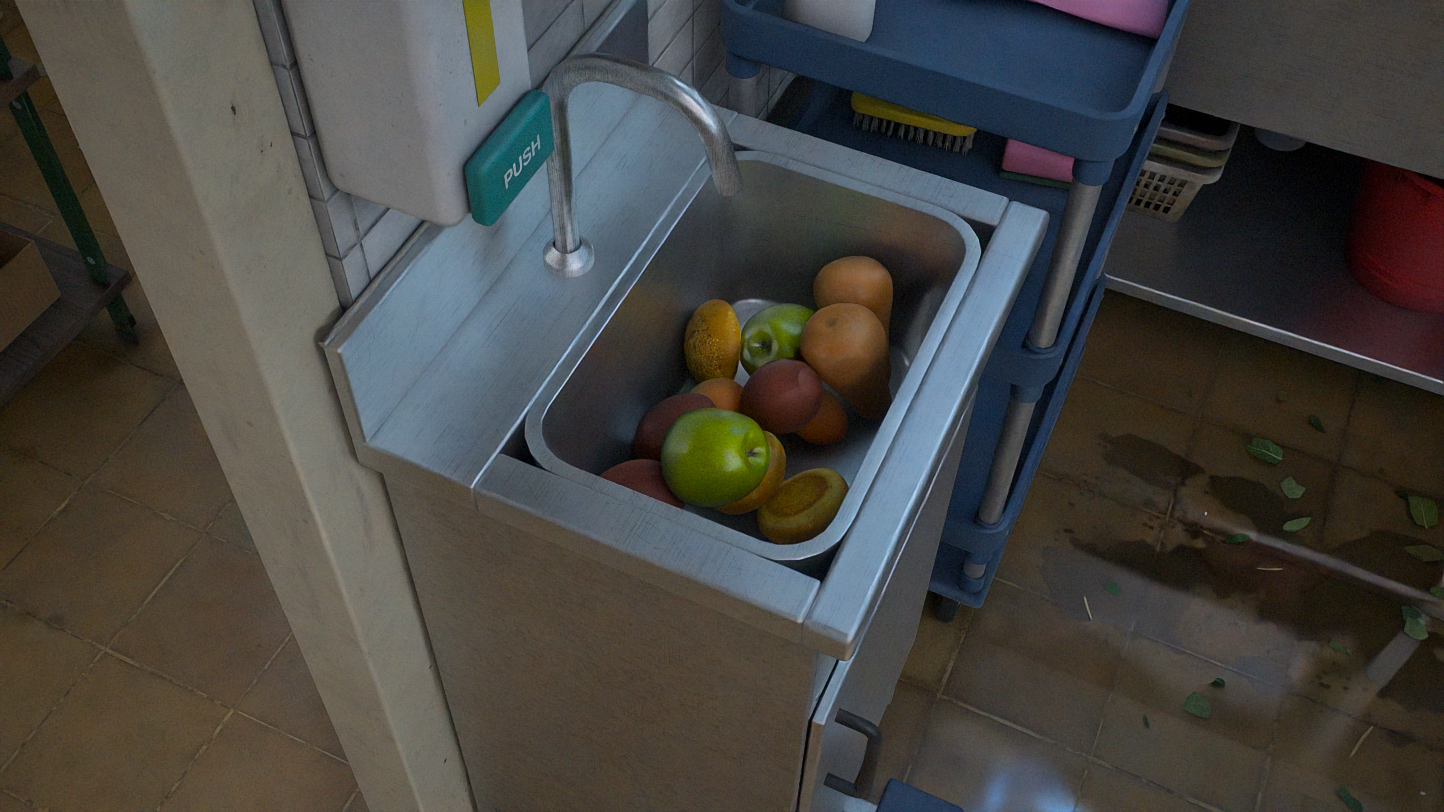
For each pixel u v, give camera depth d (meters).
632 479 1.081
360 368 0.942
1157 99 1.651
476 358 1.039
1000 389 1.824
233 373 0.905
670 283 1.153
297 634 1.202
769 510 1.098
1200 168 1.956
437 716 1.364
